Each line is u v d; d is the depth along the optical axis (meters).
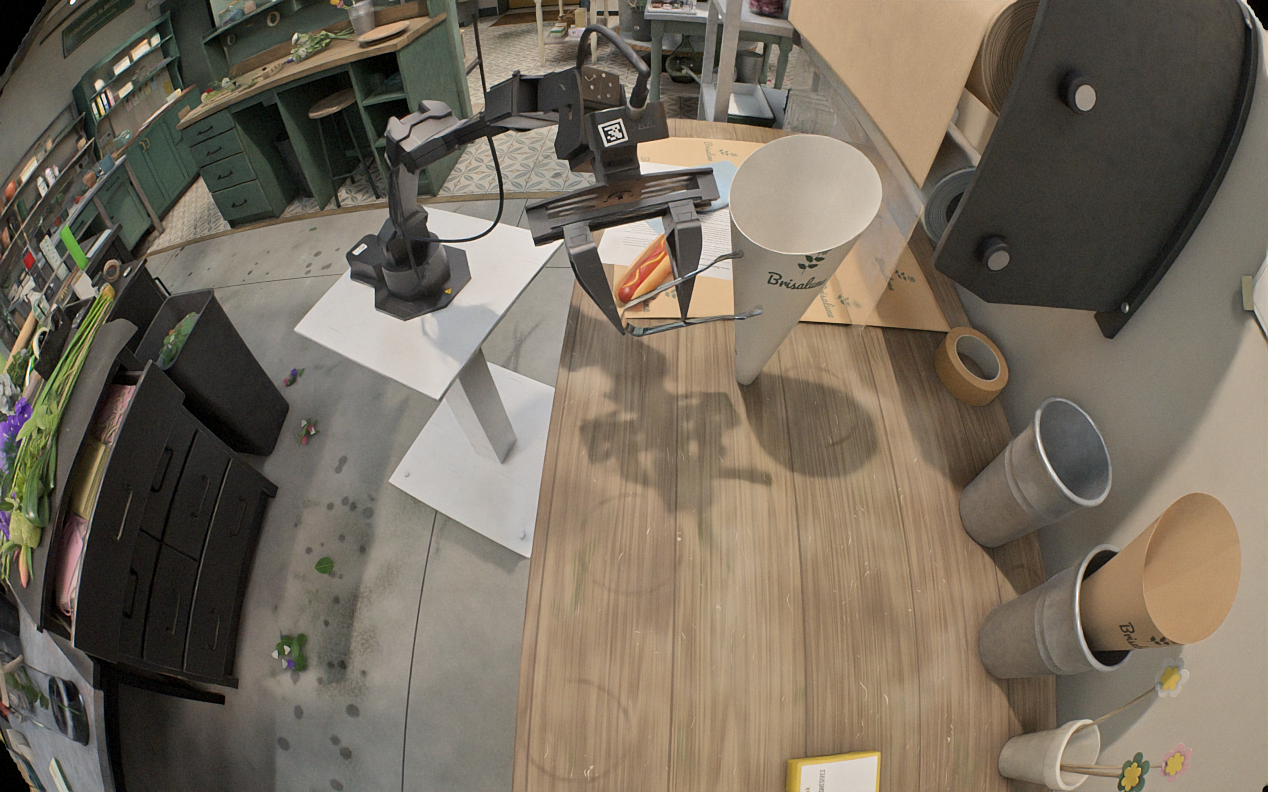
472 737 1.049
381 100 1.734
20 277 0.945
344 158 2.211
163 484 0.795
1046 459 0.336
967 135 0.641
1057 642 0.281
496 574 1.302
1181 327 0.269
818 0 0.499
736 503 0.494
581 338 0.601
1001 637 0.366
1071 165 0.244
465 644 1.189
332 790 0.888
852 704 0.383
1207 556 0.183
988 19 0.198
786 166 0.395
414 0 1.710
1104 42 0.145
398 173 0.602
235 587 1.080
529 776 0.344
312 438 1.498
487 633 1.211
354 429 1.526
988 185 0.283
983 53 0.220
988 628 0.398
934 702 0.376
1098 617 0.246
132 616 0.600
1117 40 0.137
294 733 0.963
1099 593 0.254
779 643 0.418
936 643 0.410
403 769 0.969
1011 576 0.443
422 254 0.820
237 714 0.945
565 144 0.354
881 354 0.606
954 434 0.544
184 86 2.251
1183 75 0.117
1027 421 0.555
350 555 1.293
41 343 0.516
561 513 0.483
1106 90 0.177
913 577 0.450
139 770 0.637
